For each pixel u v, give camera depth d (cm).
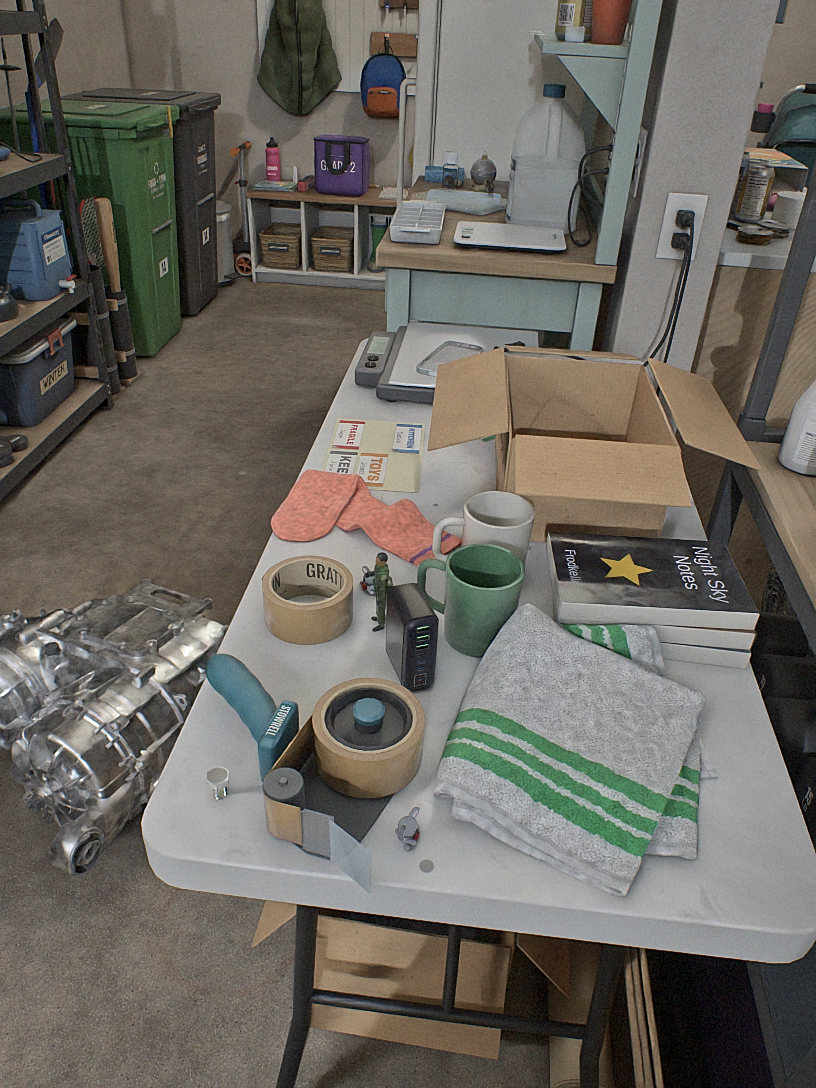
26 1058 116.2
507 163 220.4
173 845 63.3
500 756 67.5
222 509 242.2
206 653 157.6
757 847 65.3
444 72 209.9
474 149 219.4
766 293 167.4
